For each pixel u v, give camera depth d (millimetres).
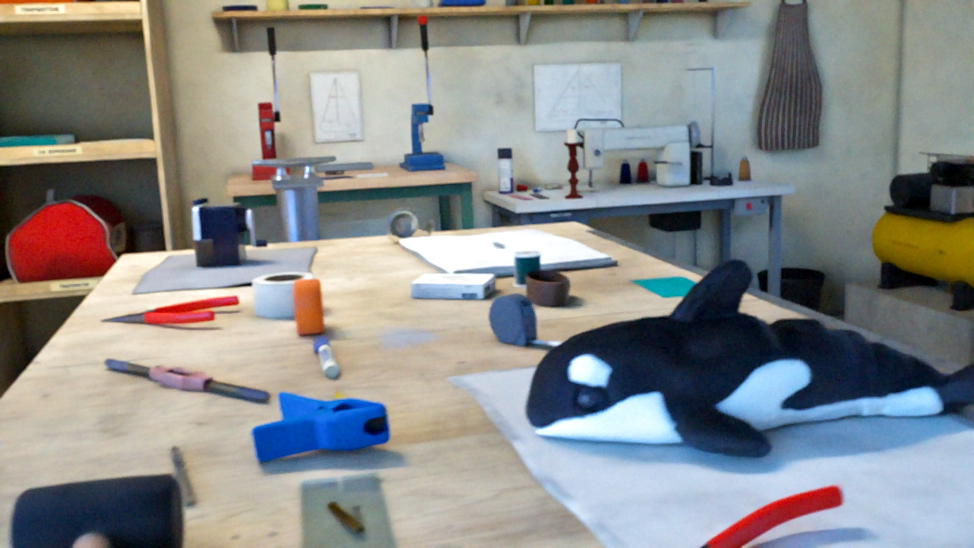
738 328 845
